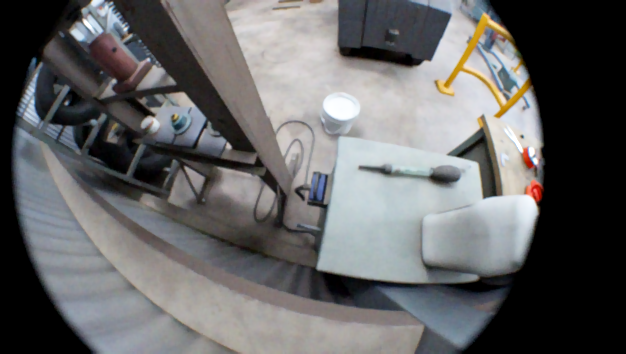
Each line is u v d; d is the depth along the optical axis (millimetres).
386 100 1560
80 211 318
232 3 3872
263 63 2144
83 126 1247
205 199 1496
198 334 177
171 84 354
